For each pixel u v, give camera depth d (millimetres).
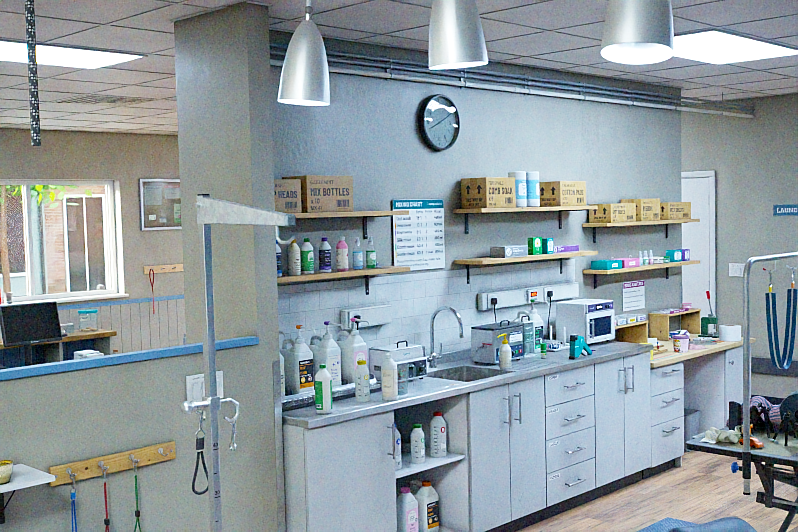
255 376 4282
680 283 7793
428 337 5695
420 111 5589
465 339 5930
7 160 9648
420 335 5646
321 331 5108
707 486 6284
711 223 8877
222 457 4168
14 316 5527
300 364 4724
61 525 3657
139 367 3874
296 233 4981
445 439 5093
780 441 4276
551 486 5618
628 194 7211
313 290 5062
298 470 4350
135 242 10675
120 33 4867
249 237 4277
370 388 4934
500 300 6093
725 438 4259
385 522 4664
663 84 7484
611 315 6504
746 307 4031
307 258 4842
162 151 10886
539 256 6083
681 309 7484
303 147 4999
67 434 3665
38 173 9877
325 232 5120
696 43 5522
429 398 4831
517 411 5373
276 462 4375
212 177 4440
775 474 4557
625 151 7167
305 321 5029
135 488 3828
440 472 5247
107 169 10416
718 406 7211
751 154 8592
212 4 4249
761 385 8658
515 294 6199
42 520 3604
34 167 9845
